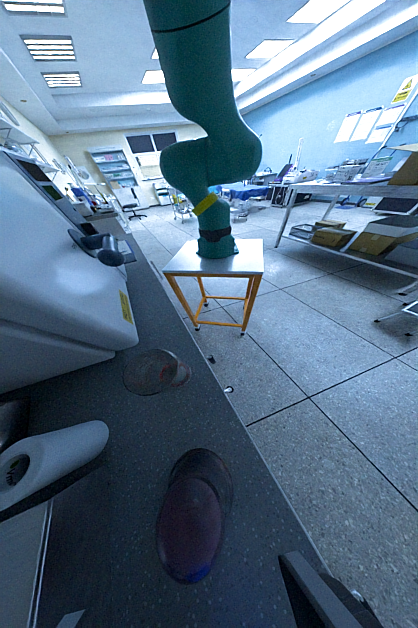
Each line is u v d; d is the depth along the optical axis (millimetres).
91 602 89
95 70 2604
